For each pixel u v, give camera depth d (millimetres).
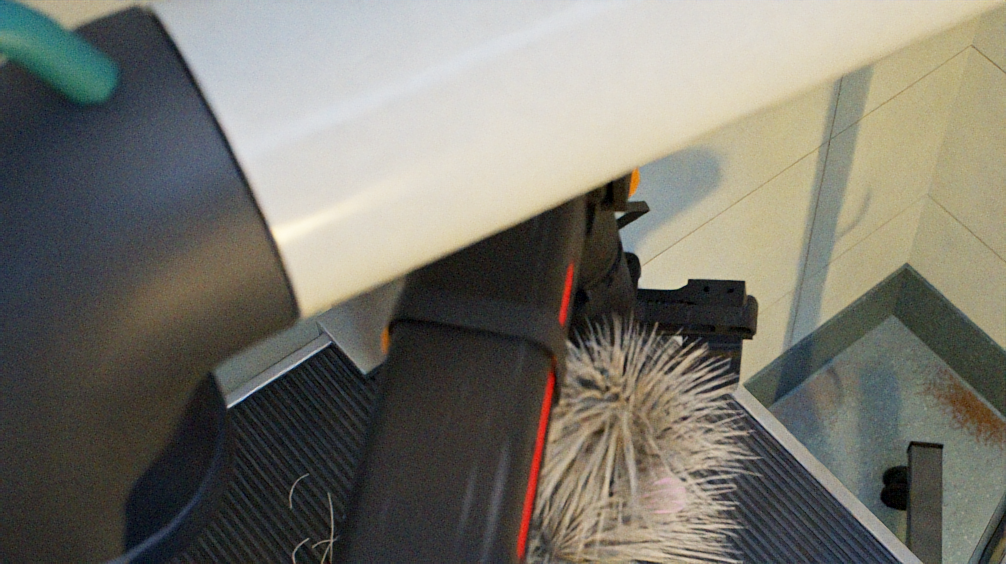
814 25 422
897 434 1881
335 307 958
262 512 892
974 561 1303
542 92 385
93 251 347
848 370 1923
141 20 361
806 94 1358
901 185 1682
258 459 909
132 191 346
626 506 632
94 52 342
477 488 429
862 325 1916
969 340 1862
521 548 453
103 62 345
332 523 891
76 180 343
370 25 367
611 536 641
